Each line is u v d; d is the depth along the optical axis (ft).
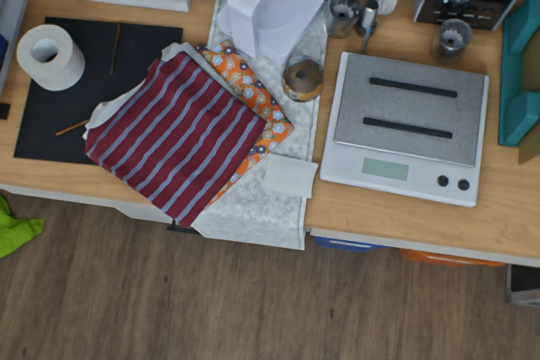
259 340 4.768
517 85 2.542
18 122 2.600
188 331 4.805
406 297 4.822
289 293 4.861
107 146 2.465
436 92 2.460
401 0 2.702
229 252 4.970
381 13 2.672
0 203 5.073
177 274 4.934
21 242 5.003
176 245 5.001
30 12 2.749
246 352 4.746
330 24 2.566
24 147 2.553
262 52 2.604
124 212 4.633
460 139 2.416
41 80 2.515
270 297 4.858
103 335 4.818
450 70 2.523
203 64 2.553
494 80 2.580
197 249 4.986
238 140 2.390
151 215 4.573
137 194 2.492
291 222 2.427
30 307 4.899
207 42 2.676
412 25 2.666
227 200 2.449
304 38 2.651
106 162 2.443
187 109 2.468
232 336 4.783
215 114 2.446
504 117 2.505
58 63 2.475
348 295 4.841
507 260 2.755
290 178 2.448
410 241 2.498
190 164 2.404
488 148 2.497
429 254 4.036
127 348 4.784
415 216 2.428
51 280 4.955
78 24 2.708
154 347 4.780
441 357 4.687
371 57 2.551
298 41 2.594
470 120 2.437
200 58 2.569
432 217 2.424
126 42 2.675
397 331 4.752
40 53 2.583
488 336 4.718
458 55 2.527
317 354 4.724
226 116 2.441
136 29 2.691
